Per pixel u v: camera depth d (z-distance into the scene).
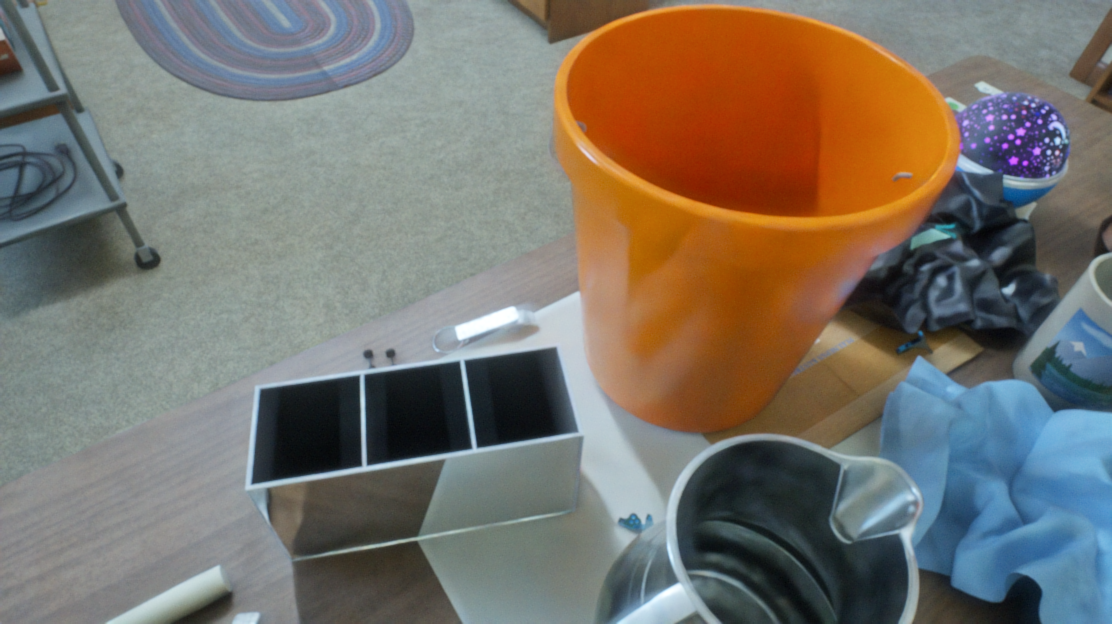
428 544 0.539
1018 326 0.671
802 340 0.502
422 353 0.664
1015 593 0.524
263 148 2.096
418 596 0.513
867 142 0.533
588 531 0.549
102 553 0.529
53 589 0.511
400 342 0.672
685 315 0.467
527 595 0.515
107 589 0.512
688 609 0.299
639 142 0.608
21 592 0.509
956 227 0.745
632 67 0.556
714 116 0.605
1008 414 0.596
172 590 0.494
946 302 0.675
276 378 0.641
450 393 0.540
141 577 0.518
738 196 0.647
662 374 0.536
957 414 0.557
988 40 2.650
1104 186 0.860
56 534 0.538
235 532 0.543
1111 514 0.525
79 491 0.563
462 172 2.042
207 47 2.475
